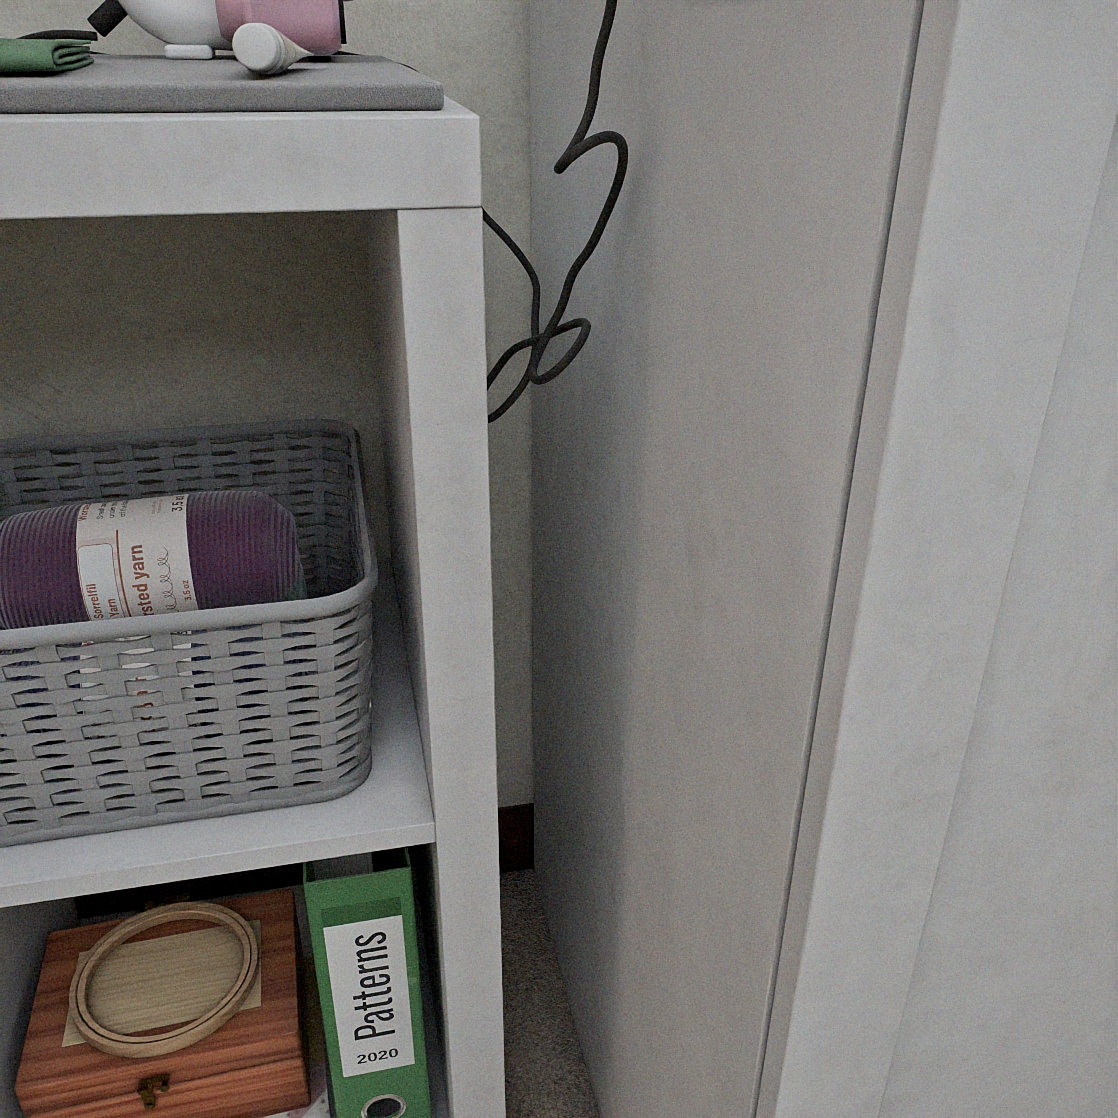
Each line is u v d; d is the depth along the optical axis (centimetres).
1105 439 34.4
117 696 55.8
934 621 35.3
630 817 67.4
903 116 29.1
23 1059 76.1
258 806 62.0
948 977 46.1
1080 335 32.3
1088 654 38.8
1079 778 42.0
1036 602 37.0
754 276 39.7
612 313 60.2
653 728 59.9
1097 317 32.2
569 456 75.2
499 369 67.5
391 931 70.0
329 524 91.1
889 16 28.9
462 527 53.0
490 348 87.1
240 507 65.8
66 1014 79.6
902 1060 48.3
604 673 70.8
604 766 73.5
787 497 38.6
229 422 85.0
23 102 41.9
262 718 64.4
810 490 36.7
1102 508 35.7
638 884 67.0
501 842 111.1
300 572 68.7
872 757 37.6
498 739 106.2
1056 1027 50.0
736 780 47.0
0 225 74.7
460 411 50.1
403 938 70.5
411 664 72.5
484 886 64.7
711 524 47.0
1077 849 44.0
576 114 64.0
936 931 44.4
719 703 48.3
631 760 65.7
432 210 45.6
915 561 33.9
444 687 57.2
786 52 35.3
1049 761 41.1
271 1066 79.5
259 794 61.7
